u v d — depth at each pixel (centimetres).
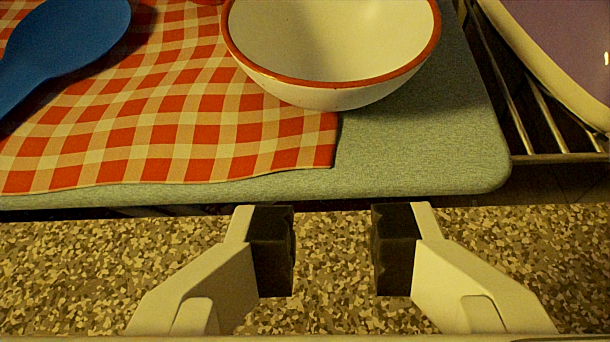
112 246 21.5
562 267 20.0
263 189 28.6
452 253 8.0
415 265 8.7
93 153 30.7
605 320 18.5
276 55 33.7
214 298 7.9
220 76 35.3
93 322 19.2
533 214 21.8
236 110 32.8
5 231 22.2
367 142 30.5
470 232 21.3
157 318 6.7
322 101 26.0
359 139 30.7
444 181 28.5
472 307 6.6
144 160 30.1
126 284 20.2
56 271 20.8
